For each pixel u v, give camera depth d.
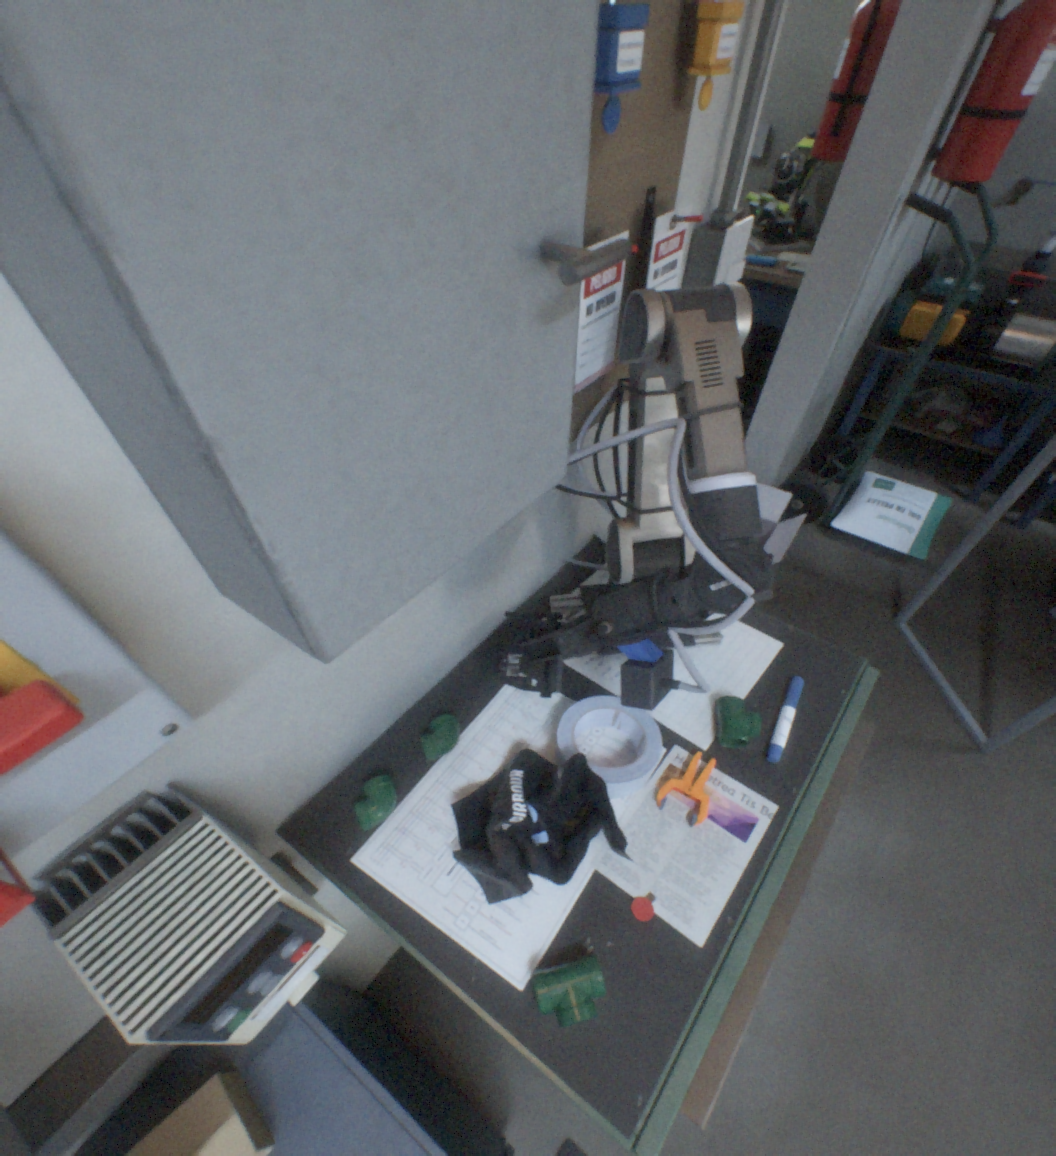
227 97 0.174
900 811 1.484
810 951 1.270
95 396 0.270
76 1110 0.498
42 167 0.160
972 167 1.424
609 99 0.399
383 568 0.353
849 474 2.051
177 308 0.192
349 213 0.223
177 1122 0.599
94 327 0.215
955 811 1.485
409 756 0.672
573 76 0.277
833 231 1.564
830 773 0.670
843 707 0.724
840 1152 1.054
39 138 0.150
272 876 0.423
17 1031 0.464
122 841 0.450
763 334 2.965
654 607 0.509
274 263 0.210
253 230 0.199
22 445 0.271
